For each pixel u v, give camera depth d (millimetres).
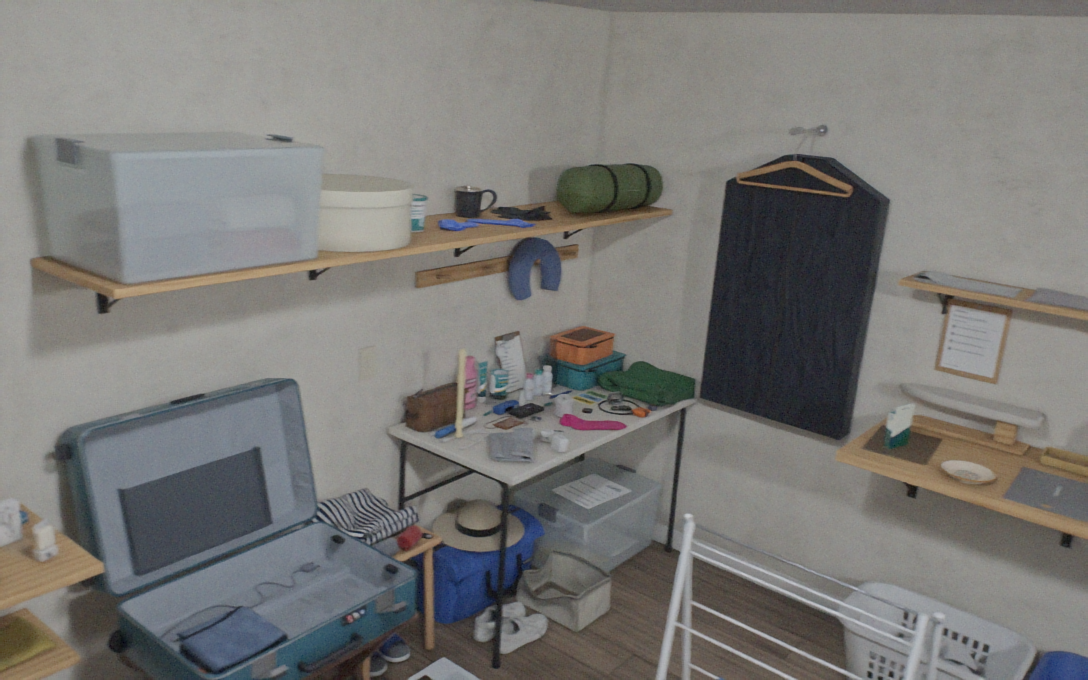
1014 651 3173
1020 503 2684
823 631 3595
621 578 3868
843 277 3305
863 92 3270
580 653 3364
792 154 3384
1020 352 3098
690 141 3731
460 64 3271
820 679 3308
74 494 2443
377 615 2530
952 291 2970
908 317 3309
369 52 2957
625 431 3497
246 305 2816
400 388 3403
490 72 3395
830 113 3356
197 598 2607
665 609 3669
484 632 3382
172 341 2656
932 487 2812
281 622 2582
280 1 2678
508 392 3781
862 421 3486
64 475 2504
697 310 3848
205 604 2632
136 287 2098
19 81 2200
